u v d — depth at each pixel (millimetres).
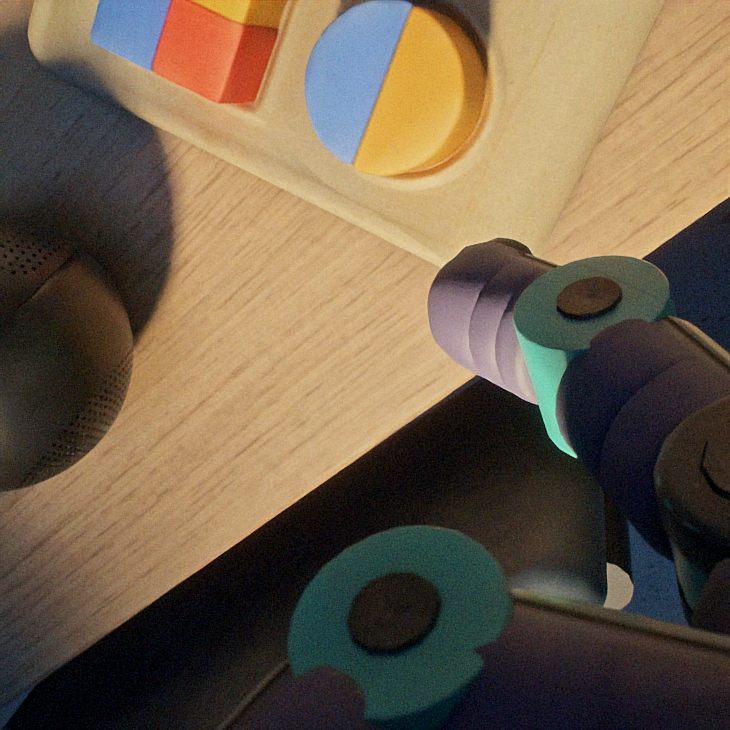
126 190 352
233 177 339
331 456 359
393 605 61
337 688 57
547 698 53
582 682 53
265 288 347
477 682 55
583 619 57
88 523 400
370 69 275
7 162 363
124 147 348
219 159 339
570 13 275
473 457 394
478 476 372
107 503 394
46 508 404
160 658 455
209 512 381
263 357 355
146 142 345
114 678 479
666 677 51
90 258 325
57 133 354
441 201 303
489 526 326
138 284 362
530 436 370
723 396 78
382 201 310
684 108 291
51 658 427
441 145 273
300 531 473
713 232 996
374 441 352
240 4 284
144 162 347
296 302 345
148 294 362
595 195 306
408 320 335
